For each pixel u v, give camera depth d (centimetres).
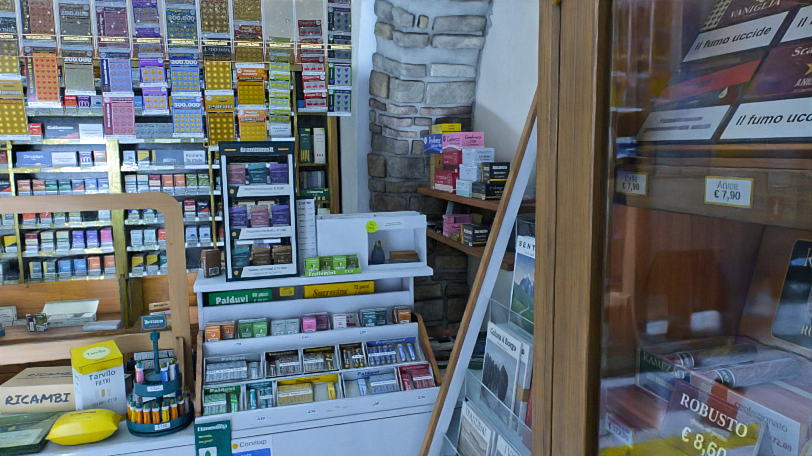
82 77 200.0
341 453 183.1
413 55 267.4
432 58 271.3
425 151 280.1
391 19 266.6
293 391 183.2
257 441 175.4
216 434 171.4
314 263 199.7
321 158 345.1
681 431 52.2
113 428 166.9
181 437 169.9
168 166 320.0
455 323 304.0
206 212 330.5
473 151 220.8
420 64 269.7
